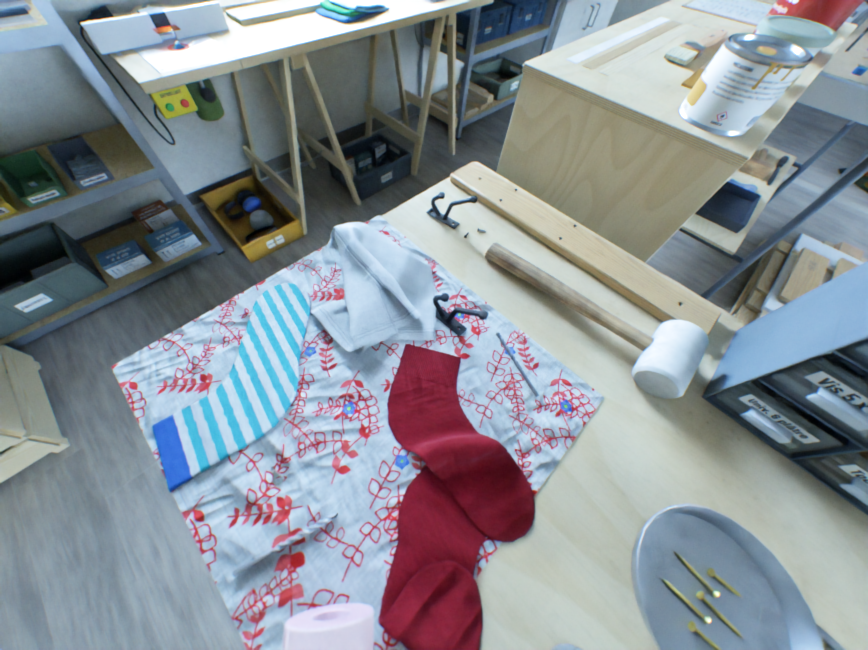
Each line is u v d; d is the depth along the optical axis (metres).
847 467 0.336
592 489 0.347
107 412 1.156
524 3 1.999
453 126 1.984
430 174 2.042
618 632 0.286
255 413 0.368
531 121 0.619
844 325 0.297
